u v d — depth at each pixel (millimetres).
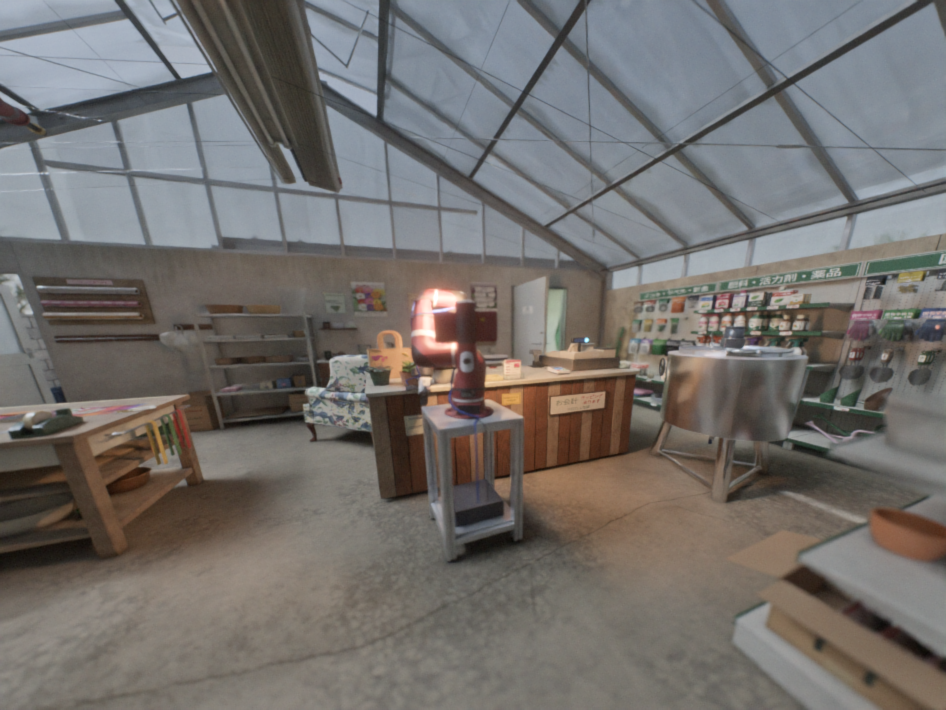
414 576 1128
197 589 1088
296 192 2990
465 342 1137
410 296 3534
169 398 1694
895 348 1934
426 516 1488
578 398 1886
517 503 1241
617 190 2832
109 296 2671
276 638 909
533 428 1830
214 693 773
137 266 2700
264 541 1331
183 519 1498
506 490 1713
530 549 1255
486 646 876
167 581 1125
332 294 3260
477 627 932
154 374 2913
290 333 3217
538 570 1146
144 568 1189
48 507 1366
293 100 1793
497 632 916
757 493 1639
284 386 3031
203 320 2945
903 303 1887
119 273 2671
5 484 1189
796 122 1789
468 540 1194
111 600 1049
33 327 4070
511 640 892
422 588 1076
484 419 1141
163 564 1208
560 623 940
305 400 3127
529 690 768
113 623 965
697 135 2023
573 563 1177
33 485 1186
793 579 825
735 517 1439
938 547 649
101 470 1321
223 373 3098
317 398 2328
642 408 3350
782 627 793
